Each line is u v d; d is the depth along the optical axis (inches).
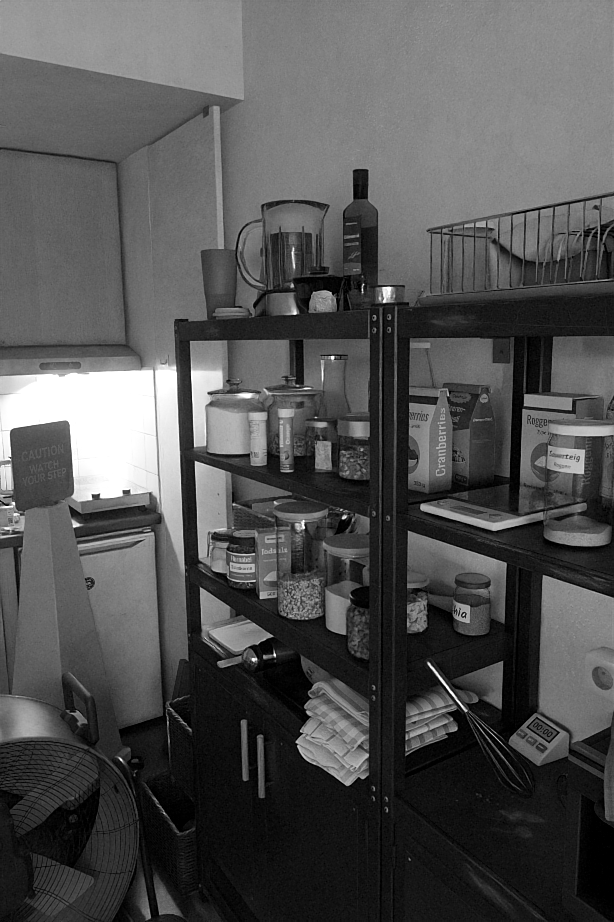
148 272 103.42
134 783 66.79
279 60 74.20
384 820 46.89
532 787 45.15
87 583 103.87
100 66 72.11
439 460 48.06
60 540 87.27
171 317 97.79
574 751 34.23
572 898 34.63
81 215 106.12
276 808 60.17
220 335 59.96
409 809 44.64
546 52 47.40
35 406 118.65
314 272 55.77
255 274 82.89
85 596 90.93
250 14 78.07
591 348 46.81
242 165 82.87
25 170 101.13
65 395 121.10
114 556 105.62
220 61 78.97
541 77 47.92
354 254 58.91
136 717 111.03
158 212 97.91
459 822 43.34
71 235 105.71
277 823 60.30
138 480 115.51
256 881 65.08
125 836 64.39
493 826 42.95
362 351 67.37
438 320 38.06
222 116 85.72
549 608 51.86
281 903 61.20
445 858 42.09
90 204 106.63
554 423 35.26
